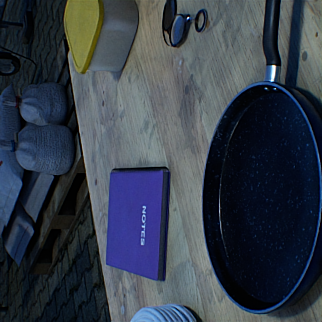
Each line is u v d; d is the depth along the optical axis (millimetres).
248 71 807
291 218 697
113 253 1131
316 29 690
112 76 1223
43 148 3471
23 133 3497
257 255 750
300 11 717
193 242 905
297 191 690
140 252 1030
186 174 936
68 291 4016
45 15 4934
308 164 674
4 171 3678
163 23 1031
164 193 981
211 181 828
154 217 992
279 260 711
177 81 980
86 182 3758
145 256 1013
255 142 766
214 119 875
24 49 5471
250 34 807
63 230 4095
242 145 790
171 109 992
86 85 1355
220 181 828
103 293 3484
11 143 3492
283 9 746
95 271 3611
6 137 3764
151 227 1000
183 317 861
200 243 887
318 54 685
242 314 784
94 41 1112
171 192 975
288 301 661
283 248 707
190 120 935
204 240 878
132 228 1064
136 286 1067
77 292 3866
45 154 3470
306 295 678
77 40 1188
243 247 776
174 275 949
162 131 1015
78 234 3911
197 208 901
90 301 3660
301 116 687
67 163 3523
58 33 4574
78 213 3879
